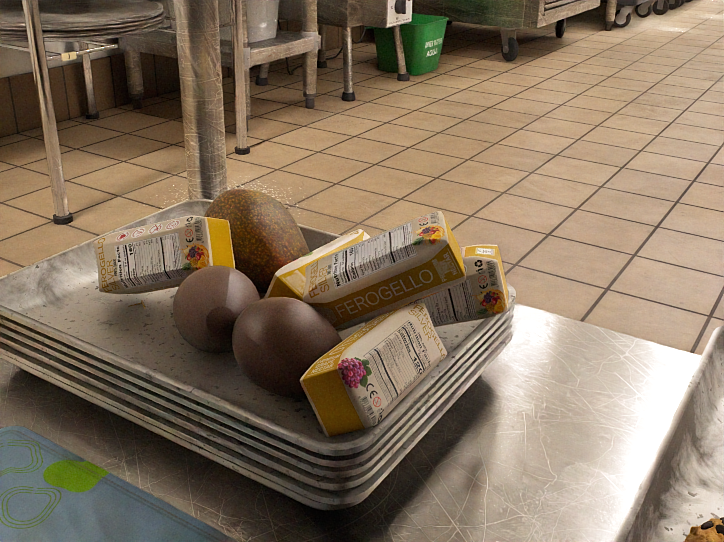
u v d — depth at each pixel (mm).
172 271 570
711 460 474
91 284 644
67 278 636
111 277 590
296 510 475
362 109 2274
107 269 592
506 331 588
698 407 496
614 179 1778
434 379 490
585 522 471
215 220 576
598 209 1612
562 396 587
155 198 1618
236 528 461
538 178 1774
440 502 484
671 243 1467
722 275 1350
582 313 1221
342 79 2608
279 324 479
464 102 2370
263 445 451
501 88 2540
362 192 1672
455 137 2045
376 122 2156
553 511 479
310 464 437
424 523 468
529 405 576
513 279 1321
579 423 558
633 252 1427
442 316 551
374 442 443
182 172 1762
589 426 555
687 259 1405
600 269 1362
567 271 1352
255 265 601
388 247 507
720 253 1431
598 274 1344
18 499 475
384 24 2314
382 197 1649
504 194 1679
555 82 2632
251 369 484
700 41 3386
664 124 2197
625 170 1836
